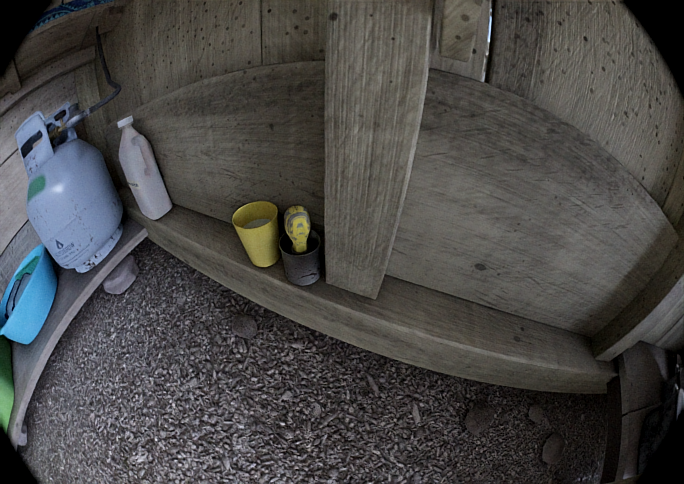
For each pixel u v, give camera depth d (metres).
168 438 0.207
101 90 0.323
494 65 0.122
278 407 0.295
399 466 0.222
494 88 0.126
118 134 0.404
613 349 0.145
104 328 0.326
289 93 0.207
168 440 0.205
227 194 0.370
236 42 0.188
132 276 0.433
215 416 0.265
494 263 0.245
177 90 0.244
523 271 0.229
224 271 0.400
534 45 0.082
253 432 0.257
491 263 0.247
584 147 0.103
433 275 0.304
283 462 0.224
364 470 0.219
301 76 0.189
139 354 0.311
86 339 0.285
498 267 0.245
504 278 0.251
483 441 0.228
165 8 0.133
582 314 0.206
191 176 0.380
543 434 0.194
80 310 0.335
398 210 0.204
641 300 0.099
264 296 0.390
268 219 0.348
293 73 0.188
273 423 0.273
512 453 0.191
